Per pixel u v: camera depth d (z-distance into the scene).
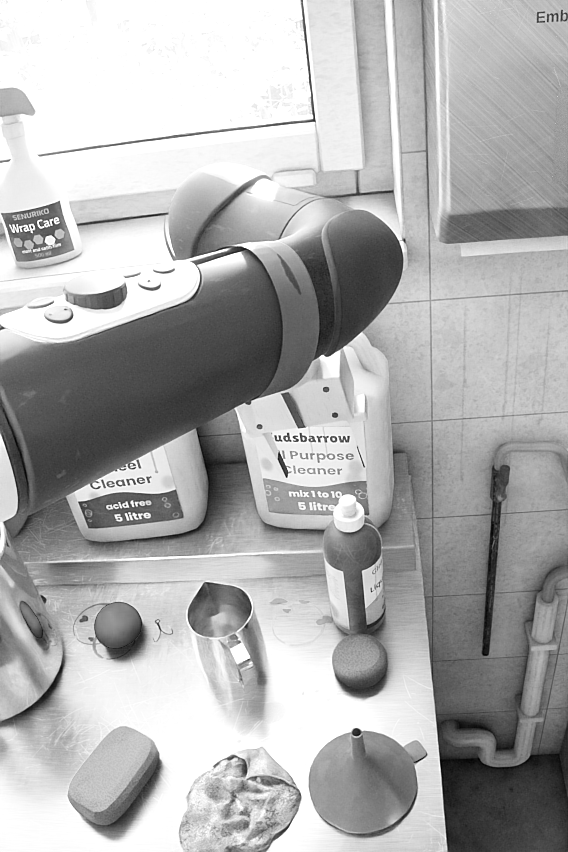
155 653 0.981
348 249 0.457
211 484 1.153
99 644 1.003
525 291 0.988
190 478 1.028
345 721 0.873
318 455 0.957
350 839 0.764
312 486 0.993
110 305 0.363
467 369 1.069
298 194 0.522
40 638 0.919
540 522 1.247
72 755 0.876
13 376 0.323
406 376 1.081
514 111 0.724
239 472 1.167
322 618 0.994
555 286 0.981
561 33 0.675
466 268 0.973
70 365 0.339
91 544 1.082
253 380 0.417
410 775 0.798
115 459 0.368
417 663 0.923
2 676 0.874
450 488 1.209
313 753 0.846
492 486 1.164
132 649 0.990
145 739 0.842
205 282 0.394
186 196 0.554
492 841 1.574
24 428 0.322
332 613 0.970
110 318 0.358
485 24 0.675
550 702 1.577
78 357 0.342
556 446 1.104
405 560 1.025
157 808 0.814
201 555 1.041
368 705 0.886
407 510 1.060
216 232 0.539
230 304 0.395
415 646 0.943
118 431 0.357
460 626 1.425
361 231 0.475
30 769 0.866
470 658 1.487
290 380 0.449
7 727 0.914
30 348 0.333
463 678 1.531
